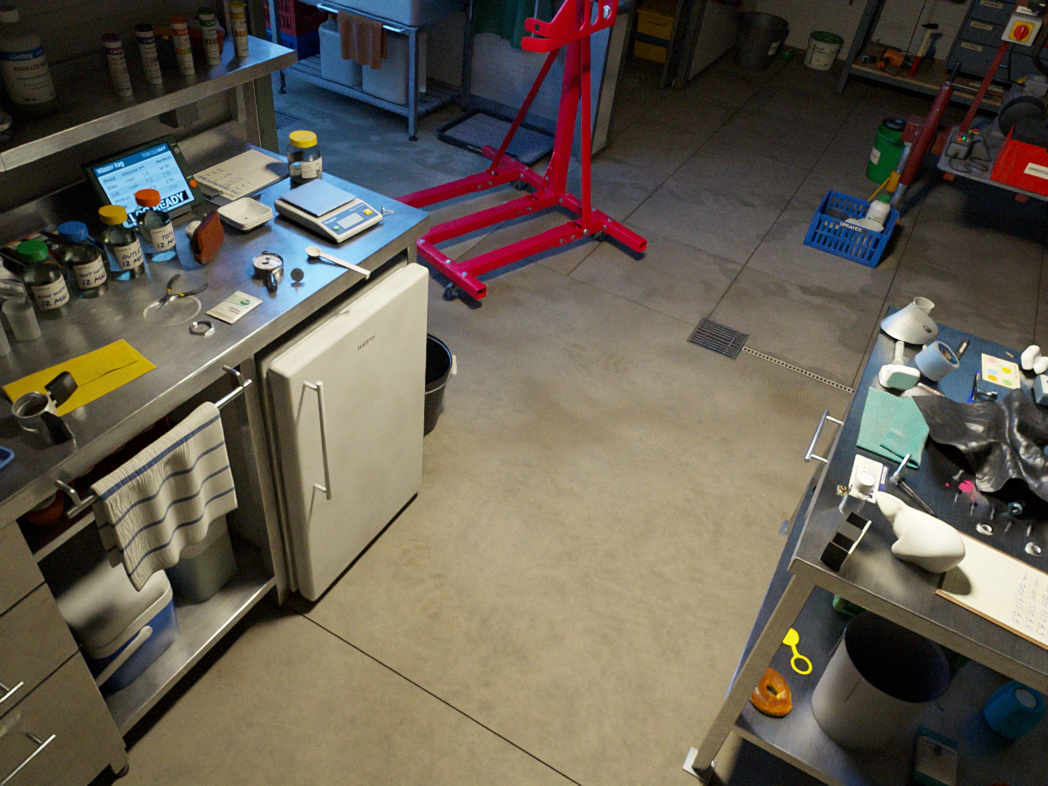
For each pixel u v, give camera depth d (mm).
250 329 1438
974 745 1684
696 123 4740
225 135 1910
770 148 4575
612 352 2982
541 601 2131
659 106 4881
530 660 1998
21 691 1292
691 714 1936
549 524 2332
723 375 2948
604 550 2282
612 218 3483
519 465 2497
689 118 4787
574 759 1824
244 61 1669
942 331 1855
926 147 3642
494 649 2011
